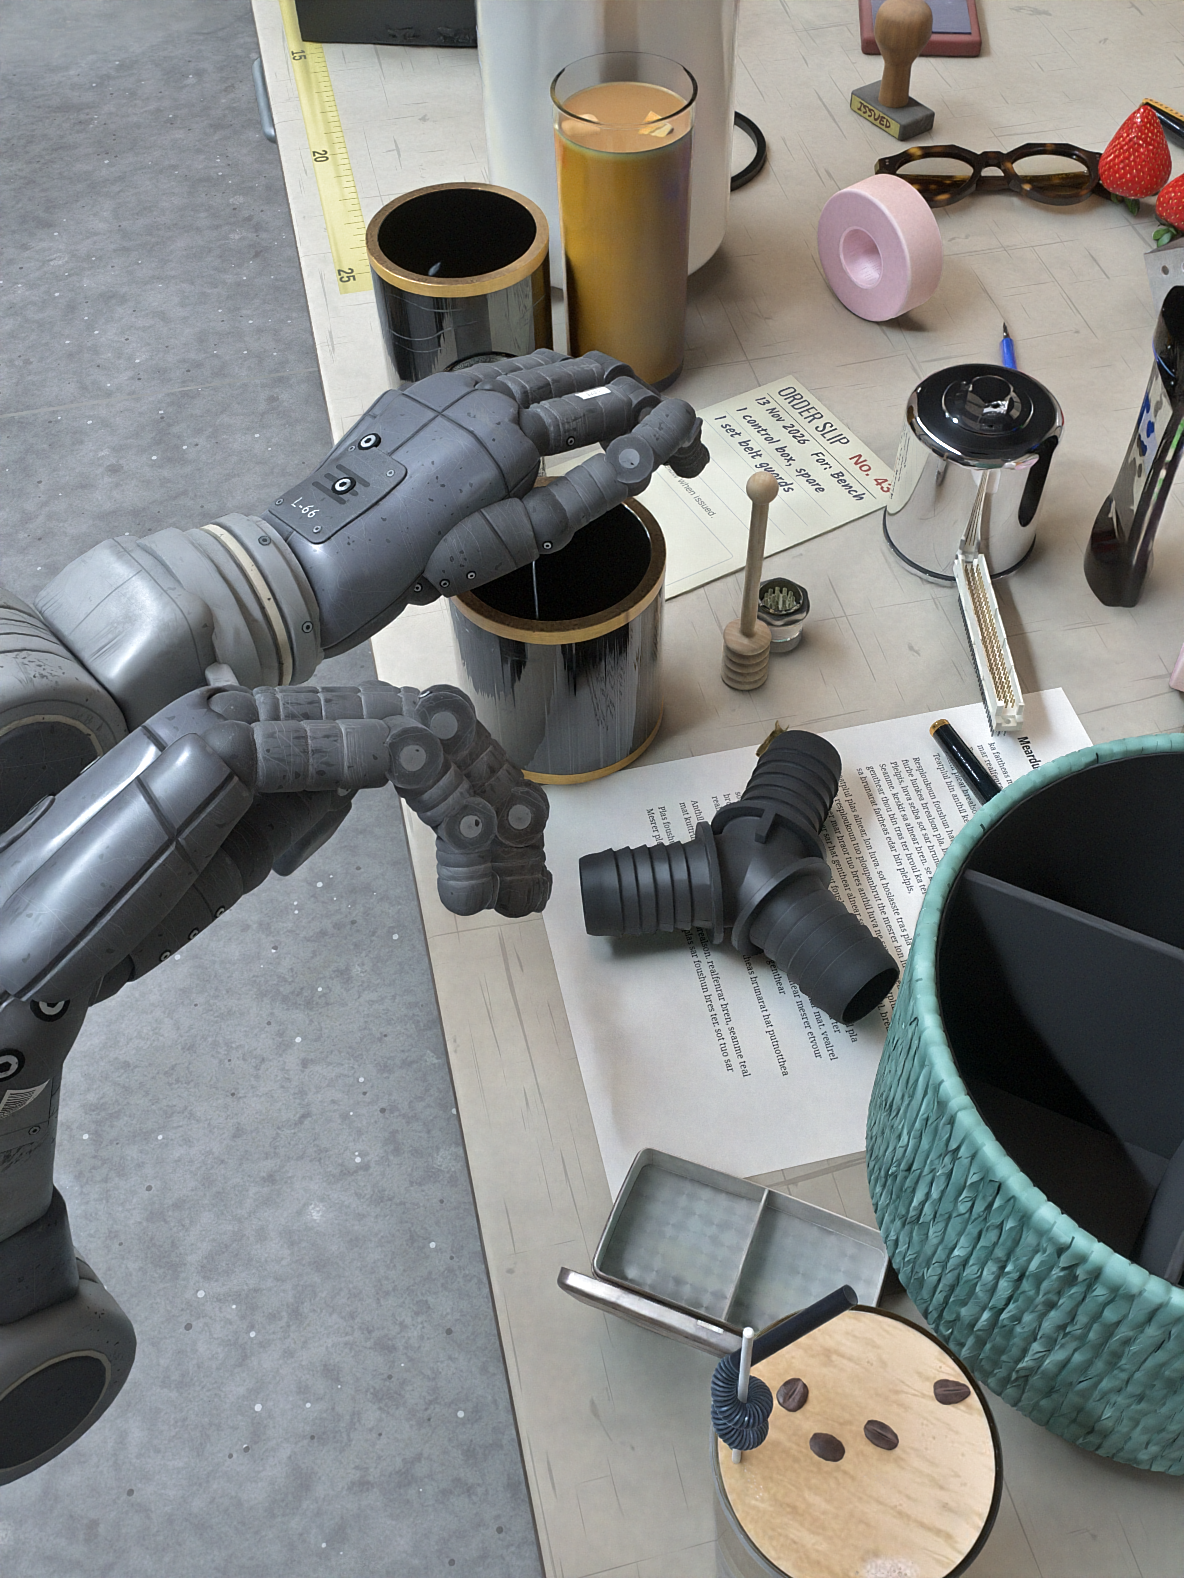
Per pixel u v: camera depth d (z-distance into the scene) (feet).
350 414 2.550
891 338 2.657
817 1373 1.192
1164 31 3.311
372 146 3.067
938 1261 1.433
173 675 1.529
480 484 1.645
